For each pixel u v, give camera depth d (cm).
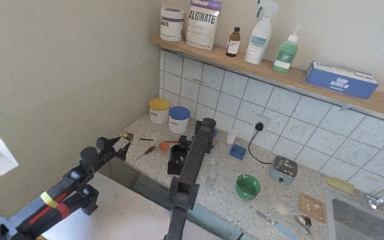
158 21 120.1
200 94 133.9
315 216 93.4
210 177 106.5
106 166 129.9
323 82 80.8
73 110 90.7
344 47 85.1
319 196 105.2
